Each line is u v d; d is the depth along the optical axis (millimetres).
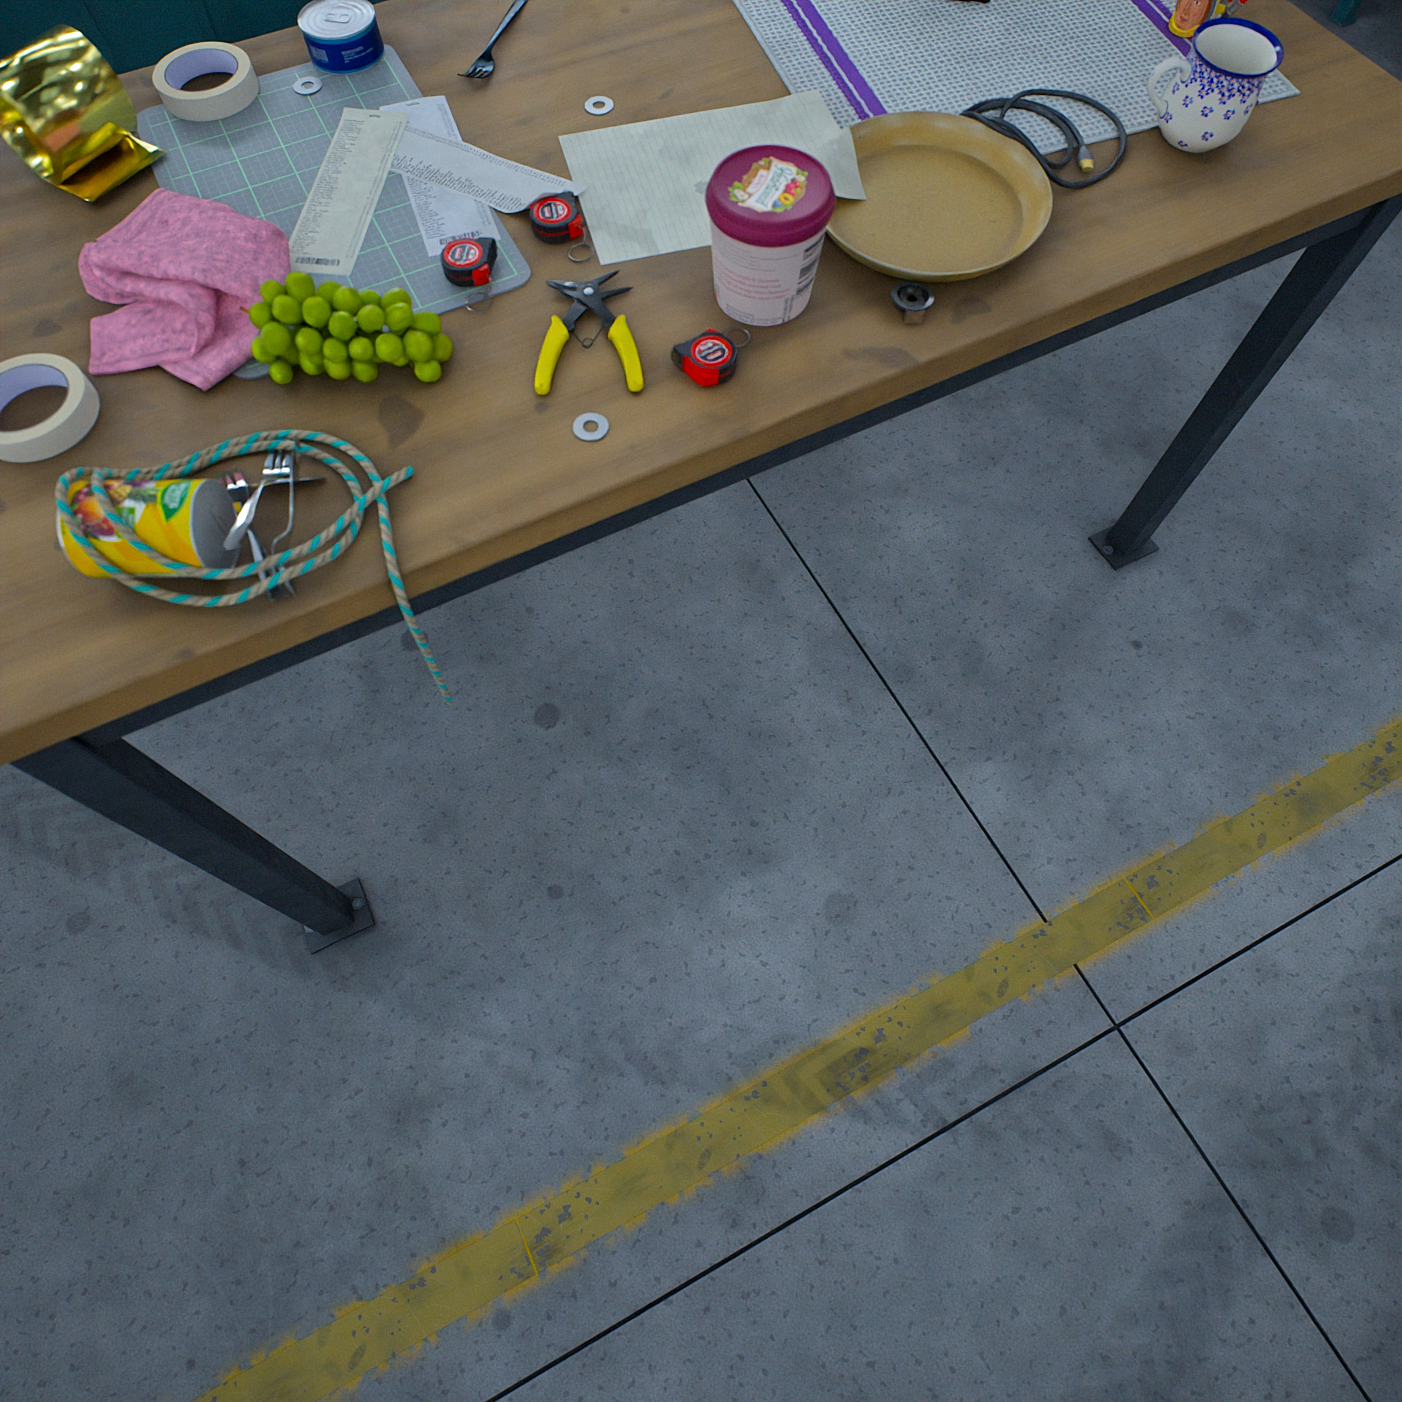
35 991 1363
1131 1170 1255
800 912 1409
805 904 1415
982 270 866
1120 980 1364
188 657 722
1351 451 1797
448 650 1611
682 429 819
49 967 1378
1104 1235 1222
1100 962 1375
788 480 1771
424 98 1025
